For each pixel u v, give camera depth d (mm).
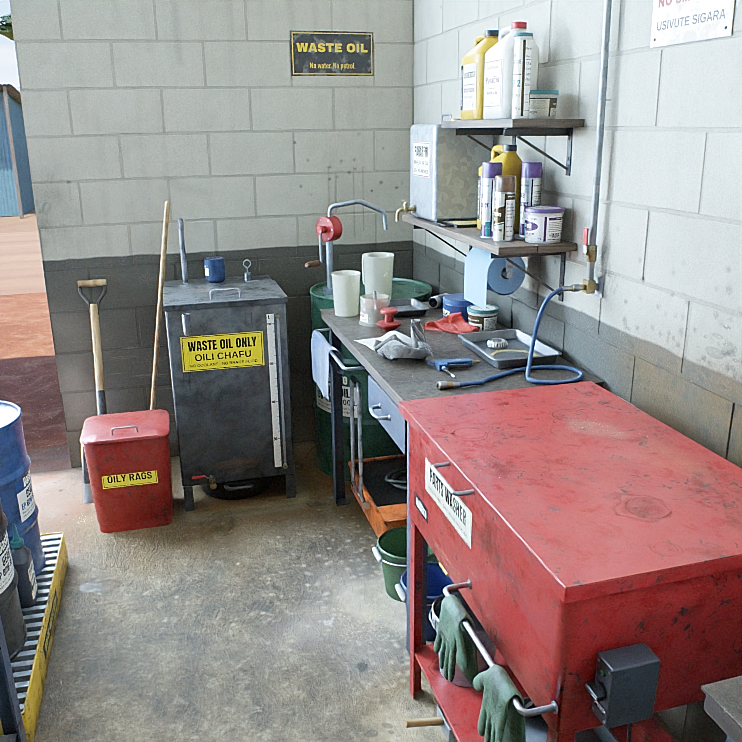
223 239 3675
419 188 2971
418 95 3642
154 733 2105
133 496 3154
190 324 3072
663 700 1341
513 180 2347
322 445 3702
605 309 2235
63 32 3235
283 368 3282
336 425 3344
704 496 1463
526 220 2357
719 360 1776
